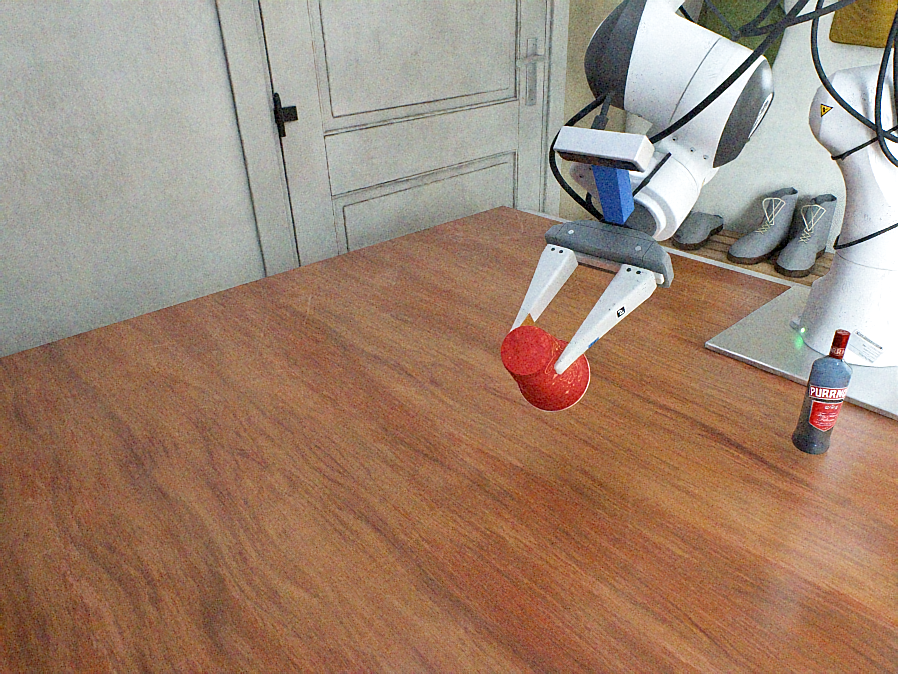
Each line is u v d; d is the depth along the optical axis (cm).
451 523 67.4
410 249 140.7
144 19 113.5
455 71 167.4
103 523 69.0
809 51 179.9
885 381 86.9
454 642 55.0
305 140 143.1
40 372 98.0
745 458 75.2
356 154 153.8
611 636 55.1
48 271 116.0
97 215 118.6
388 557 63.6
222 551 64.9
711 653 53.4
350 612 58.0
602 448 77.7
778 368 90.6
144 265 127.6
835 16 172.0
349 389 91.1
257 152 135.0
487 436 80.5
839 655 52.9
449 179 178.6
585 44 199.3
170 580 61.9
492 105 180.0
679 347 98.9
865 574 60.0
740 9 178.0
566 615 57.1
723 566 61.3
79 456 79.4
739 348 95.9
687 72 58.8
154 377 95.6
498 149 187.5
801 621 55.8
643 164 56.6
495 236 146.5
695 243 195.5
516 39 179.1
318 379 93.7
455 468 75.2
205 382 93.9
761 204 204.3
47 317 118.4
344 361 98.2
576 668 52.6
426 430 81.9
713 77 58.1
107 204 119.2
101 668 53.9
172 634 56.5
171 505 71.1
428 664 53.3
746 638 54.5
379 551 64.3
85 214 117.2
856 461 74.2
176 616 58.2
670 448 77.3
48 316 118.5
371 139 155.4
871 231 84.6
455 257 135.6
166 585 61.3
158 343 105.2
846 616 56.1
